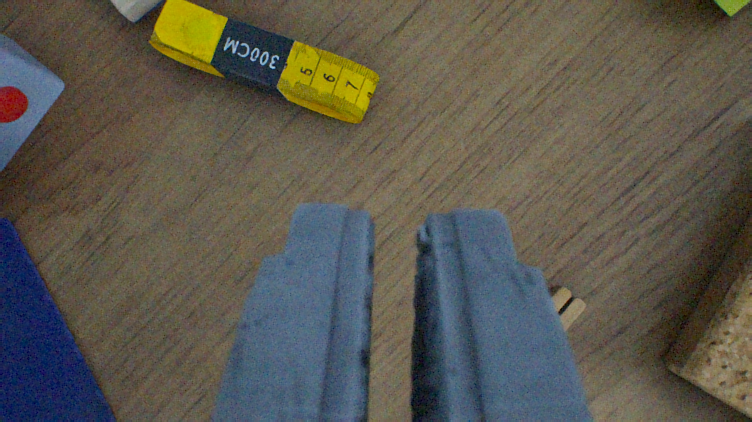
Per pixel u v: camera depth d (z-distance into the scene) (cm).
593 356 23.8
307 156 25.8
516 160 24.7
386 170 25.3
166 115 26.7
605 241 24.1
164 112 26.7
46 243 26.9
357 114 23.7
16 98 25.0
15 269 26.7
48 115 27.4
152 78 26.9
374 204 25.3
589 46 24.8
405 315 24.8
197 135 26.4
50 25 27.7
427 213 25.0
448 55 25.4
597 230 24.1
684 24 24.4
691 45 24.3
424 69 25.5
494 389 5.5
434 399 6.3
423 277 8.2
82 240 26.7
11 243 26.9
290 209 25.7
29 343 26.4
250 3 26.6
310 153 25.8
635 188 24.1
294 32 26.3
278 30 26.4
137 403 25.8
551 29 25.0
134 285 26.2
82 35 27.5
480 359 5.8
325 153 25.7
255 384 5.6
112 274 26.4
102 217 26.7
